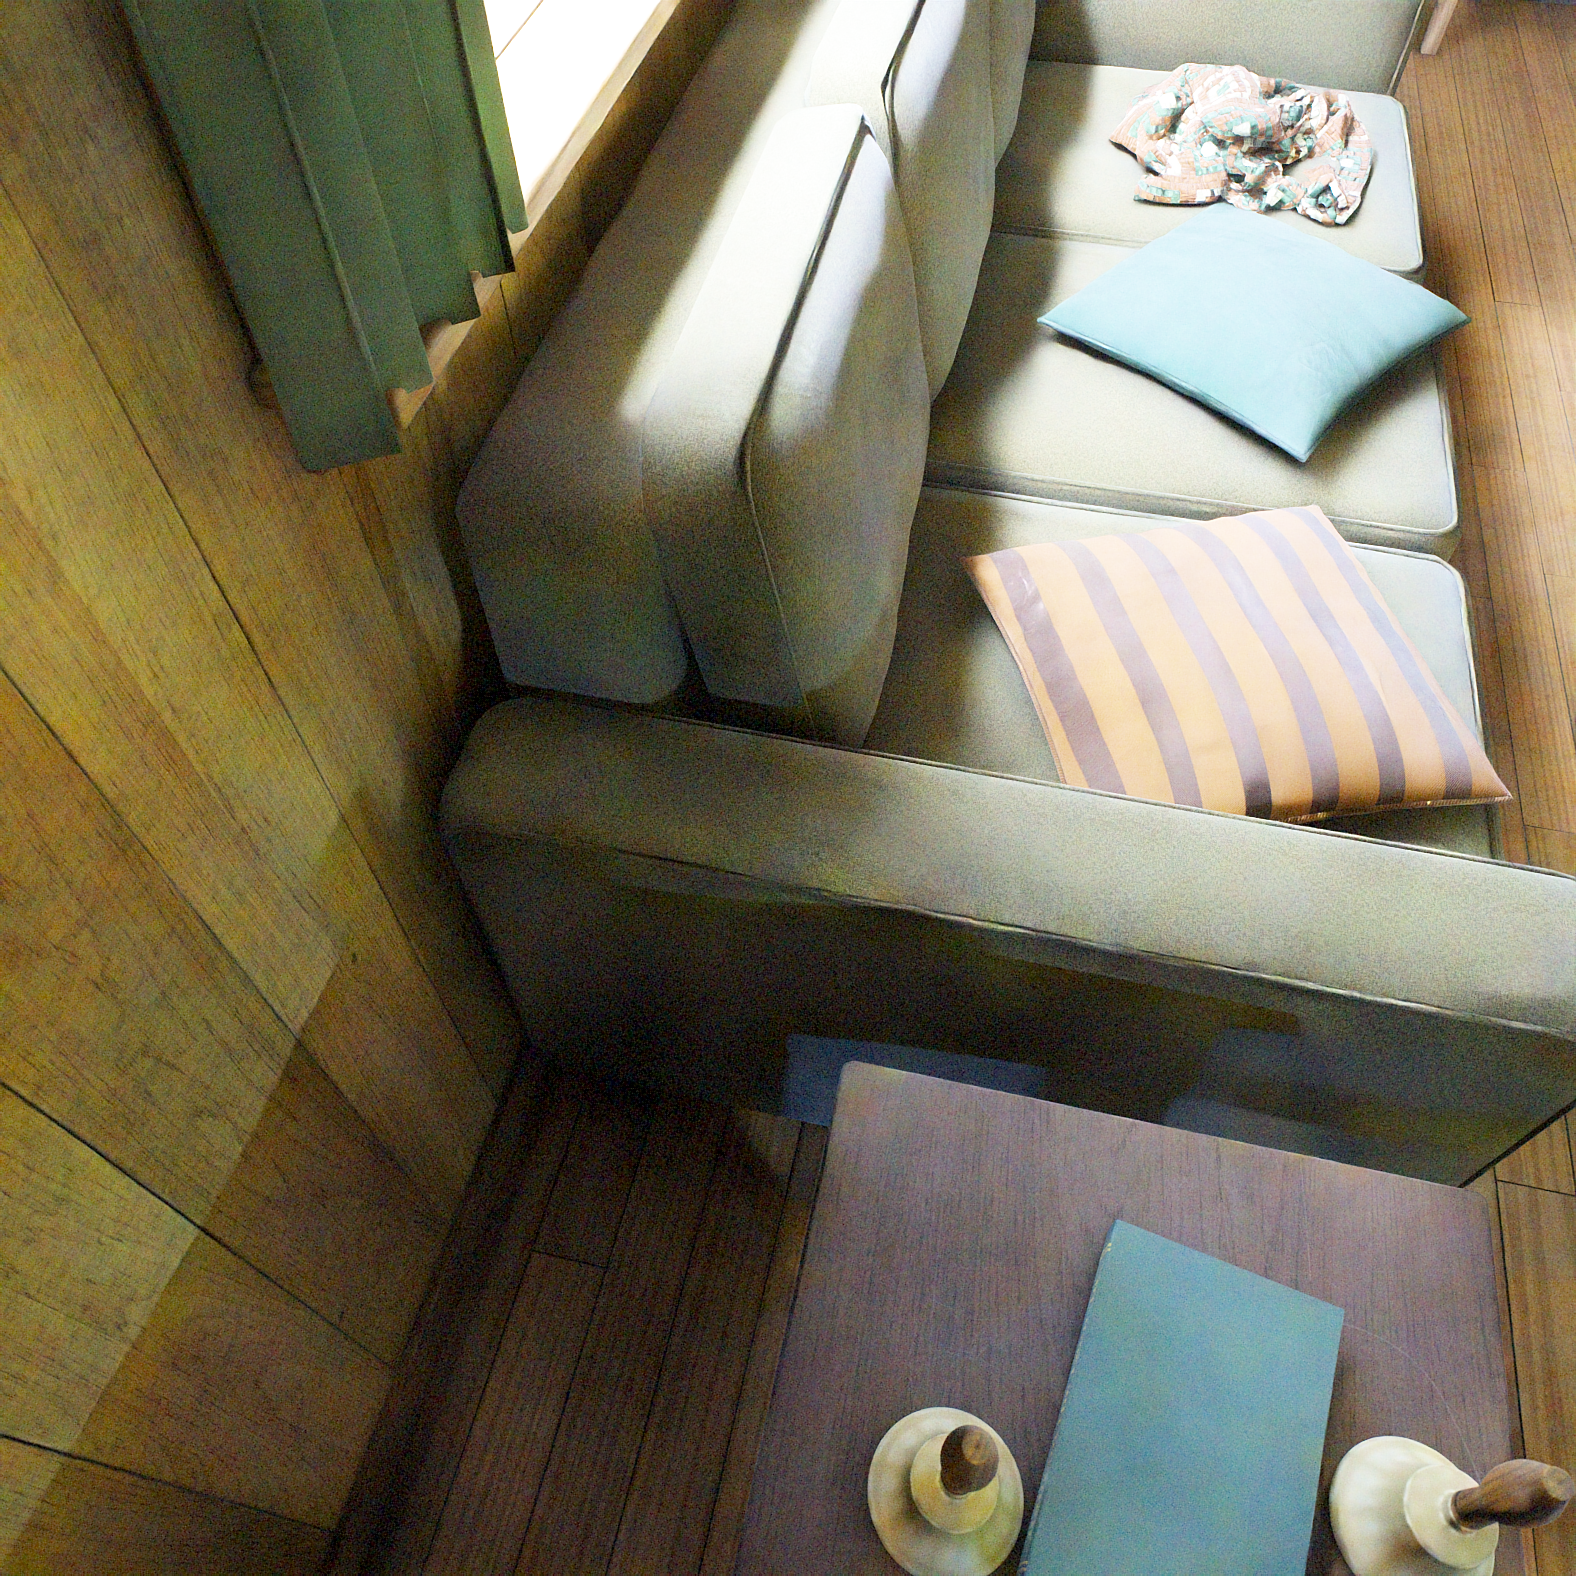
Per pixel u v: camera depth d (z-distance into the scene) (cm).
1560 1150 134.7
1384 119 182.2
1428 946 82.0
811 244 91.8
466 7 65.9
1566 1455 117.4
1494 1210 131.0
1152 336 139.7
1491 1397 67.9
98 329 56.4
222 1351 83.7
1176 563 113.9
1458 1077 83.6
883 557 105.0
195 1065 74.5
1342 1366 68.9
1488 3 300.6
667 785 90.4
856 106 104.4
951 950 86.5
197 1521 84.4
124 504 60.1
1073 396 142.1
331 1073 92.2
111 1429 72.7
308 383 59.4
